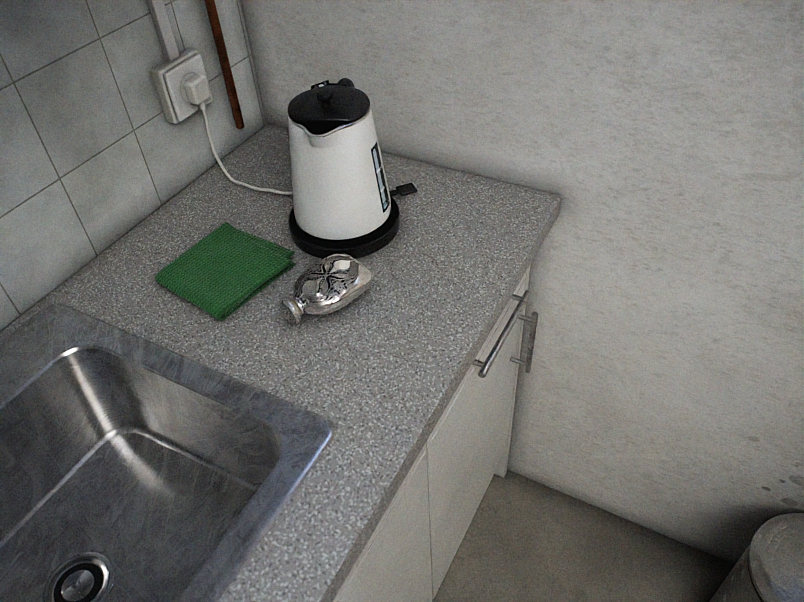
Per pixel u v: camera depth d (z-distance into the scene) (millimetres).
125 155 1053
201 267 1005
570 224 1151
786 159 905
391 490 751
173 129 1127
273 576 668
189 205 1146
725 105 899
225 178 1202
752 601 1197
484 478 1486
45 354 903
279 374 859
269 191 1156
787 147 895
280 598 652
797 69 828
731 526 1468
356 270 937
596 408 1432
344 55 1151
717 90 891
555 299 1283
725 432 1293
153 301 973
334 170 930
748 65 853
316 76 1212
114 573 852
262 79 1281
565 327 1319
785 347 1101
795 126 872
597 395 1403
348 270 936
